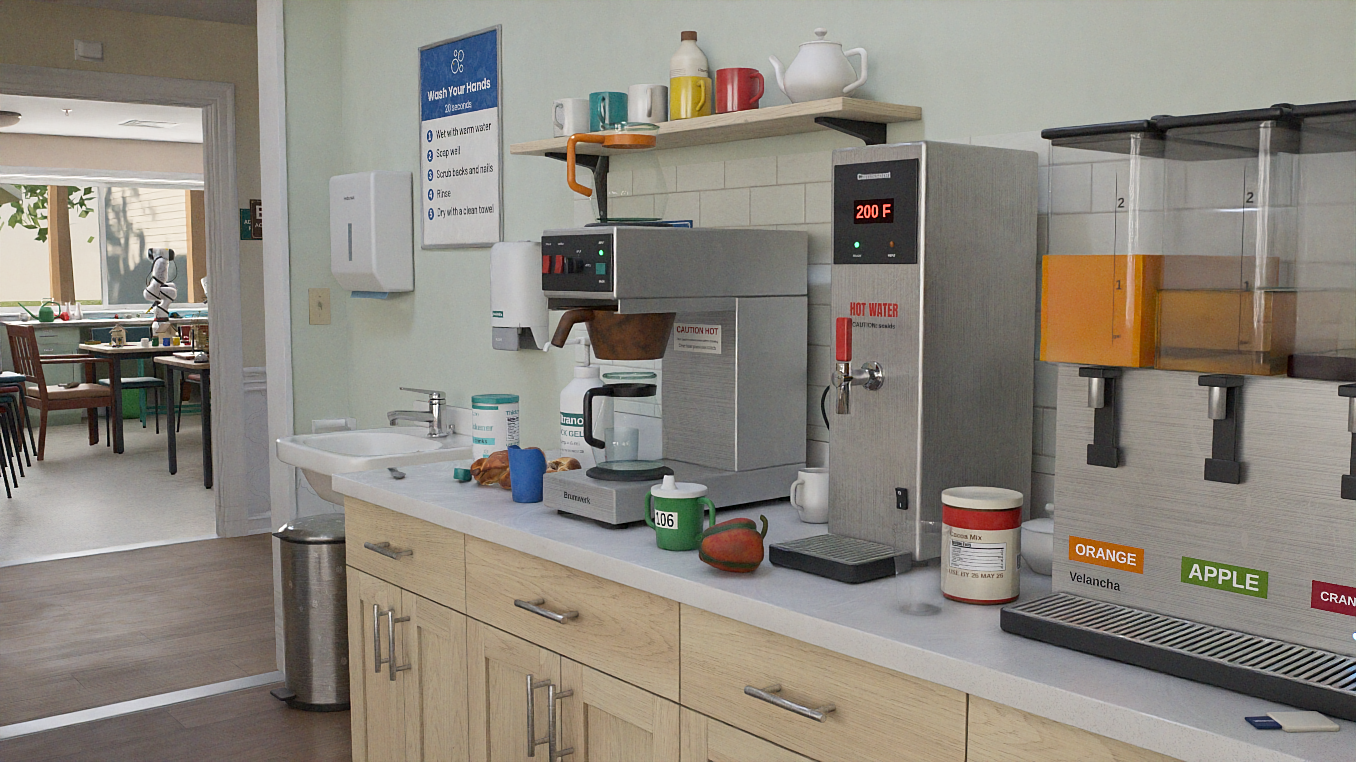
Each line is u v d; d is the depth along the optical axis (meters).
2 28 5.203
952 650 1.388
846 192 1.810
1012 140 1.987
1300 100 1.641
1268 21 1.667
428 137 3.451
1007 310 1.842
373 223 3.474
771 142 2.420
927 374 1.734
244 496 5.999
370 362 3.822
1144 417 1.431
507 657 2.136
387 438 3.414
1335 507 1.270
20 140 10.385
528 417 3.149
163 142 11.137
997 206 1.809
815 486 2.067
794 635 1.551
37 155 10.479
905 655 1.413
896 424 1.768
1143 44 1.810
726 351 2.179
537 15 3.013
